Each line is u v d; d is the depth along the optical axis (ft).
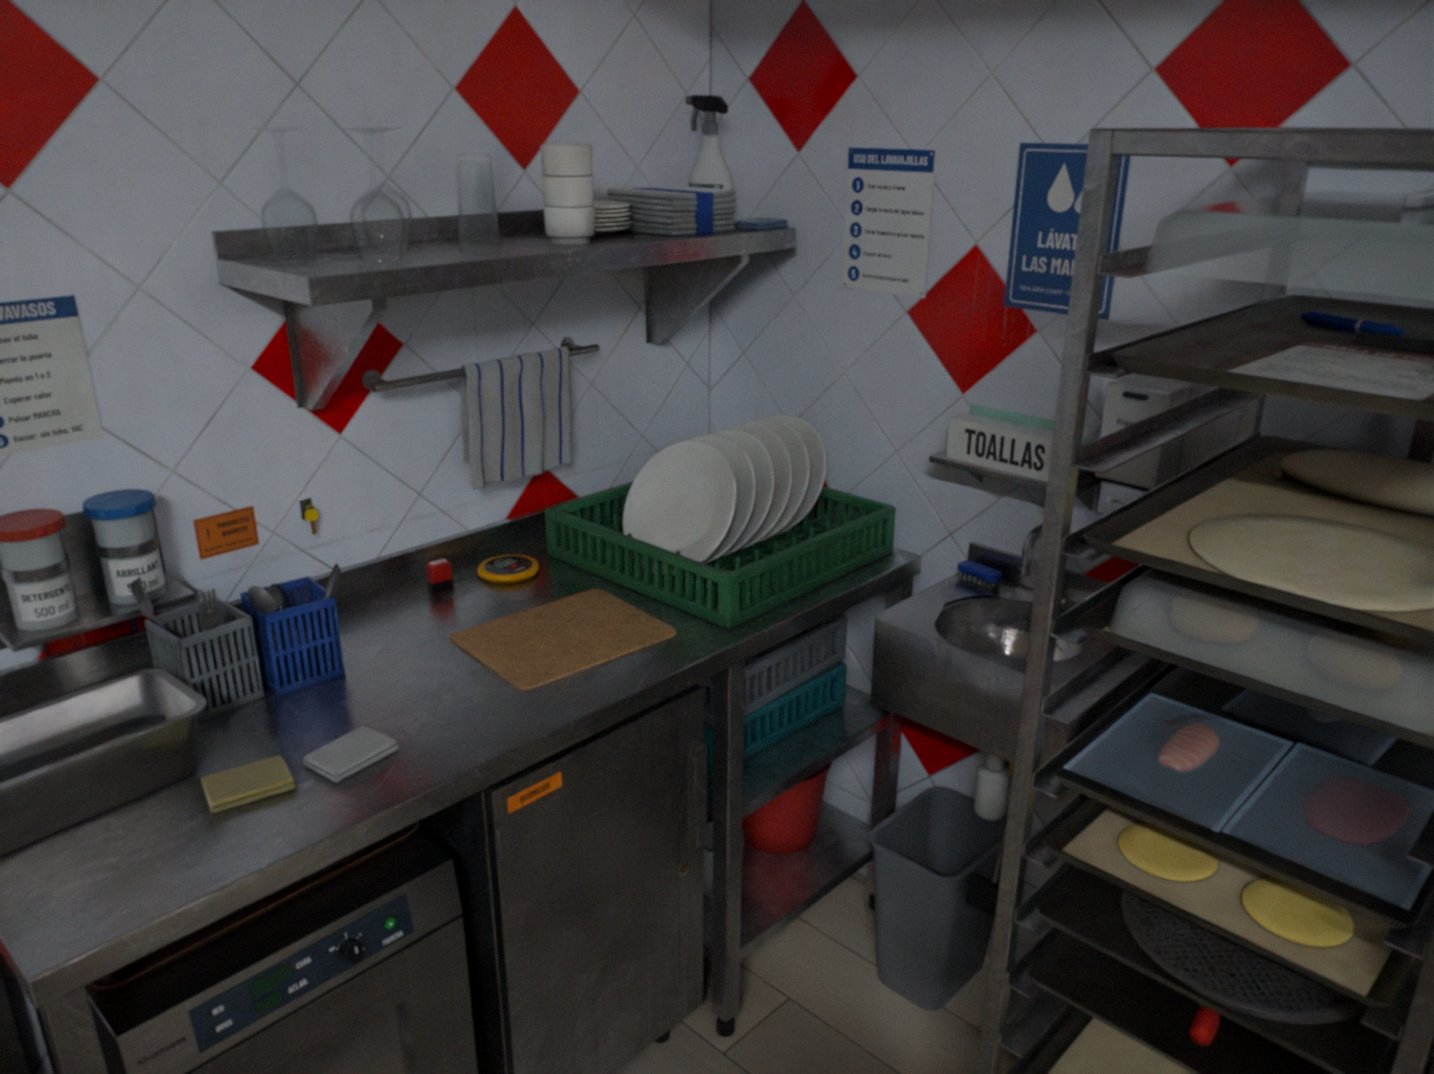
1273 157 3.251
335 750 4.879
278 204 5.683
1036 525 6.736
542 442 7.004
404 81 6.010
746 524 6.871
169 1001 4.341
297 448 6.099
